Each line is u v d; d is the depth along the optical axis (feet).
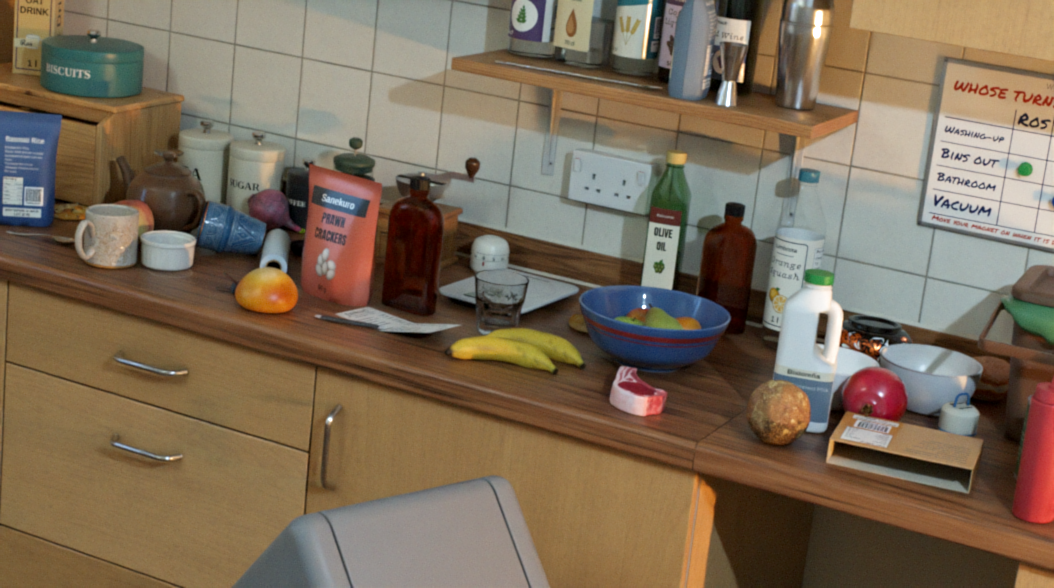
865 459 8.391
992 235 9.625
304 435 9.416
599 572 8.784
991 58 9.487
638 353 9.129
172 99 11.513
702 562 8.792
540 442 8.802
